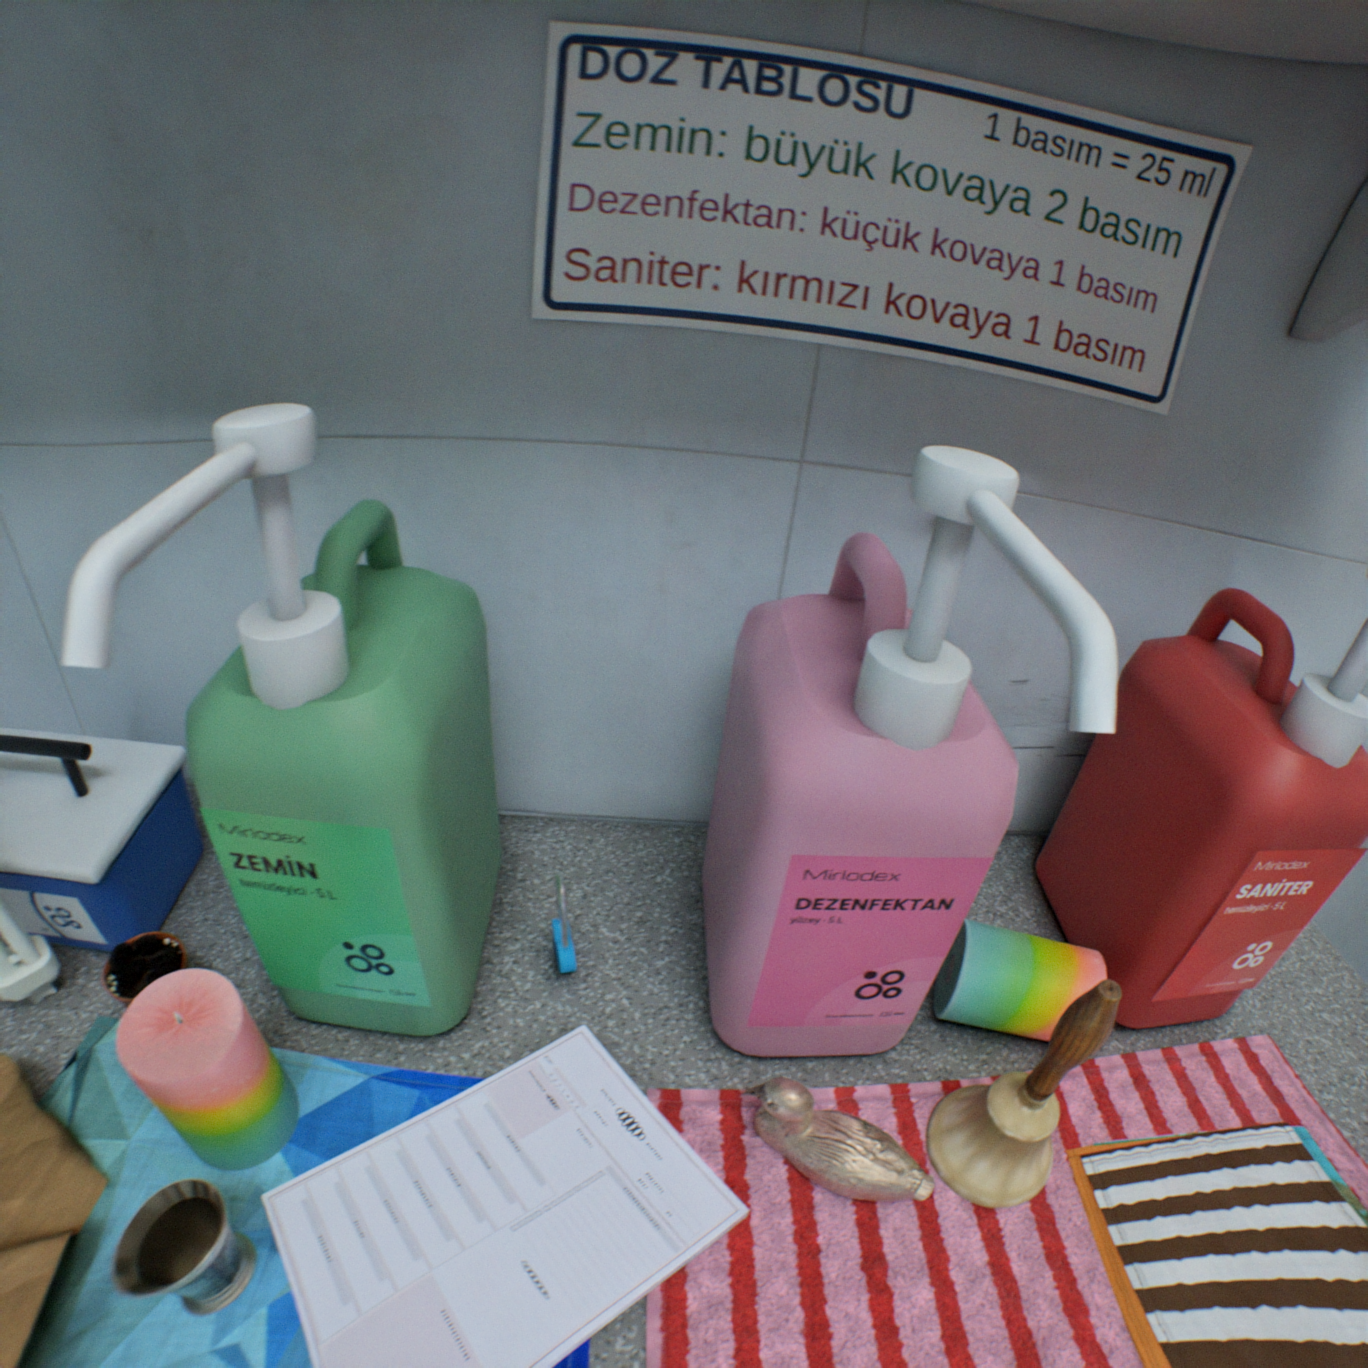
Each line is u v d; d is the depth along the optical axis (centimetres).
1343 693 34.0
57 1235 26.7
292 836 31.9
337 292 38.4
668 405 43.5
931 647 31.4
